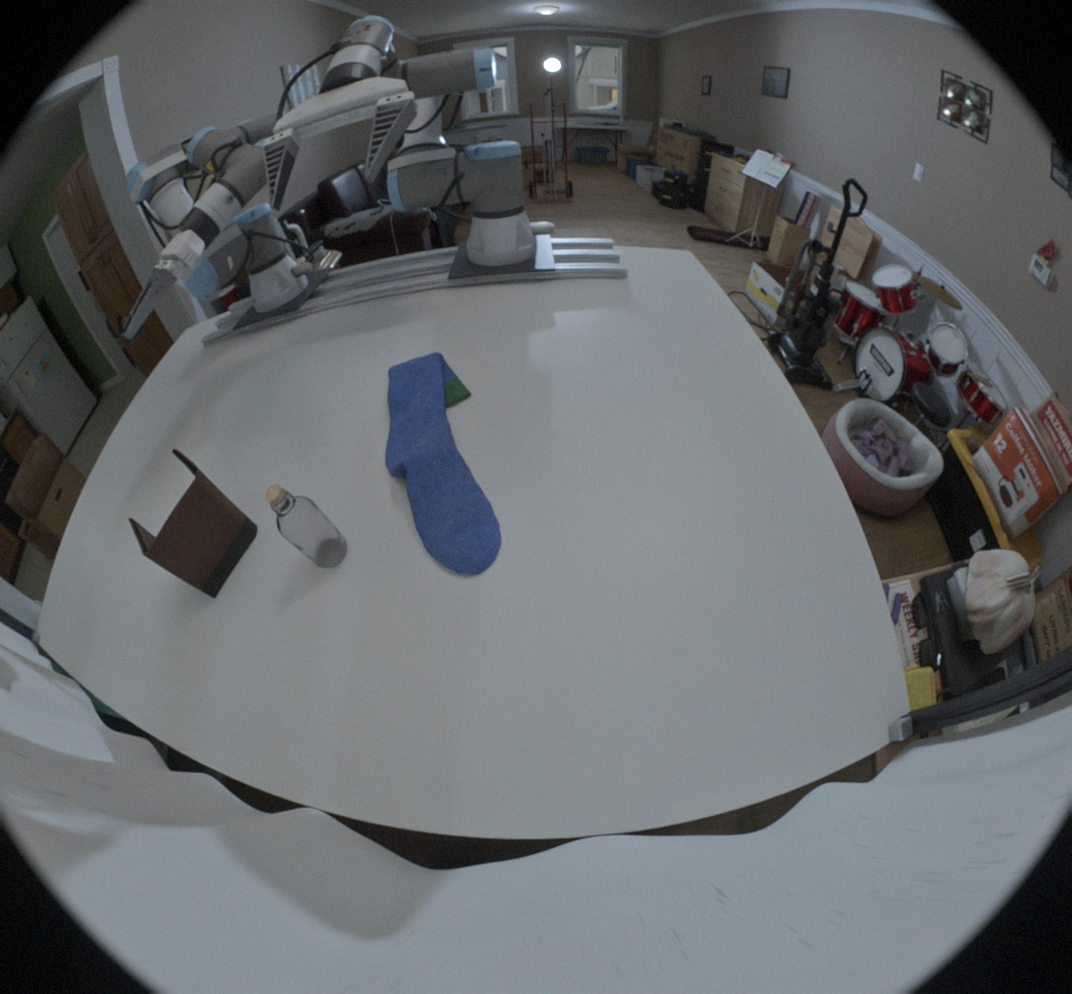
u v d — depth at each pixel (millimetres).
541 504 349
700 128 3311
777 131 2030
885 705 208
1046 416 502
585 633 282
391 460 376
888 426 1319
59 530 1055
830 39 739
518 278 594
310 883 103
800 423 393
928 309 1280
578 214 3122
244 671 262
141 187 243
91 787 60
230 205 292
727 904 78
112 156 386
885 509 1118
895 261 1428
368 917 96
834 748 200
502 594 303
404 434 394
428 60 263
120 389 2326
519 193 508
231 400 482
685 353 467
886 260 1507
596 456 376
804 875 84
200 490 263
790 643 259
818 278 1284
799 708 227
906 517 1176
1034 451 524
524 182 3827
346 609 298
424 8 1798
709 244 2708
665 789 209
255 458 405
